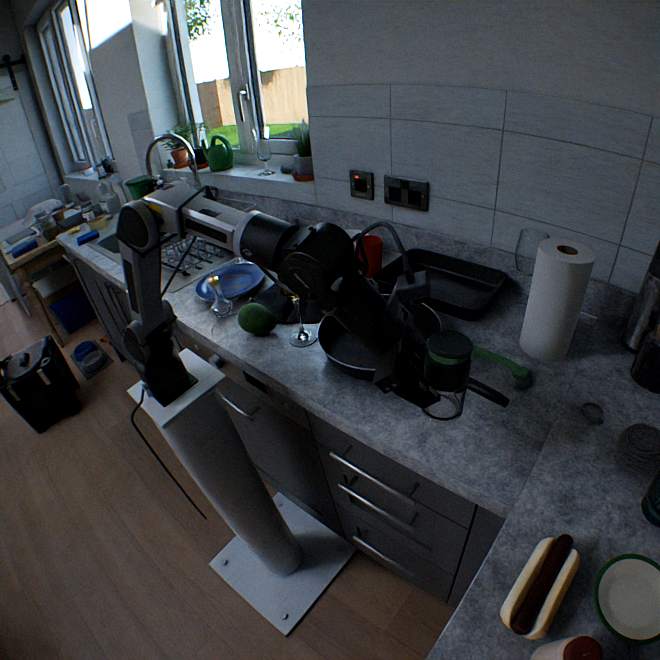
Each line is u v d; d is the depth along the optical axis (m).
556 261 0.652
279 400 0.843
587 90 0.647
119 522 1.360
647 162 0.660
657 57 0.535
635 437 0.567
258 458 1.292
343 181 1.128
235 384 0.969
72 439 1.670
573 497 0.552
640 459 0.546
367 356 0.792
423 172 0.967
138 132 1.622
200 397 0.689
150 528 1.359
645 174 0.676
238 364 0.820
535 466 0.598
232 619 1.130
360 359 0.785
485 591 0.451
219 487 0.839
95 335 2.379
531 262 0.937
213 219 0.395
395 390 0.450
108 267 1.182
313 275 0.384
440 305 0.900
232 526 0.982
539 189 0.828
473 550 0.746
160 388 0.655
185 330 0.920
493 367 0.777
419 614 1.184
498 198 0.899
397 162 0.990
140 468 1.578
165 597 1.155
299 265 0.379
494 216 0.935
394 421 0.671
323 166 1.133
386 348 0.450
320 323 0.805
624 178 0.706
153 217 0.402
